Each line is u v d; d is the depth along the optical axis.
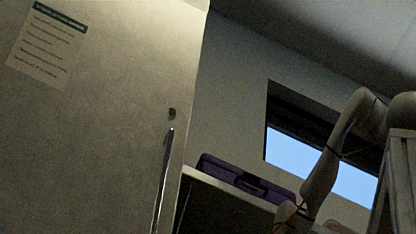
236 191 2.168
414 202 0.827
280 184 2.700
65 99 1.450
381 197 0.946
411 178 0.852
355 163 3.317
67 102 1.447
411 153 0.877
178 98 1.591
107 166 1.392
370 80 3.302
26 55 1.476
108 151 1.415
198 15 1.803
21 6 1.556
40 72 1.464
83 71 1.518
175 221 2.242
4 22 1.506
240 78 2.977
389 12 3.040
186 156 2.584
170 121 1.537
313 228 2.211
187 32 1.743
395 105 1.441
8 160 1.304
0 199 1.249
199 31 1.765
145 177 1.415
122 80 1.551
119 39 1.625
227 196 2.161
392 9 3.028
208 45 3.018
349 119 1.615
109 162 1.400
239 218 2.223
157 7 1.753
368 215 2.803
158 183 1.358
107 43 1.601
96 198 1.336
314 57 3.259
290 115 3.119
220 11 3.172
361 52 3.204
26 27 1.524
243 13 3.166
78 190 1.329
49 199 1.291
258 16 3.163
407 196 0.833
